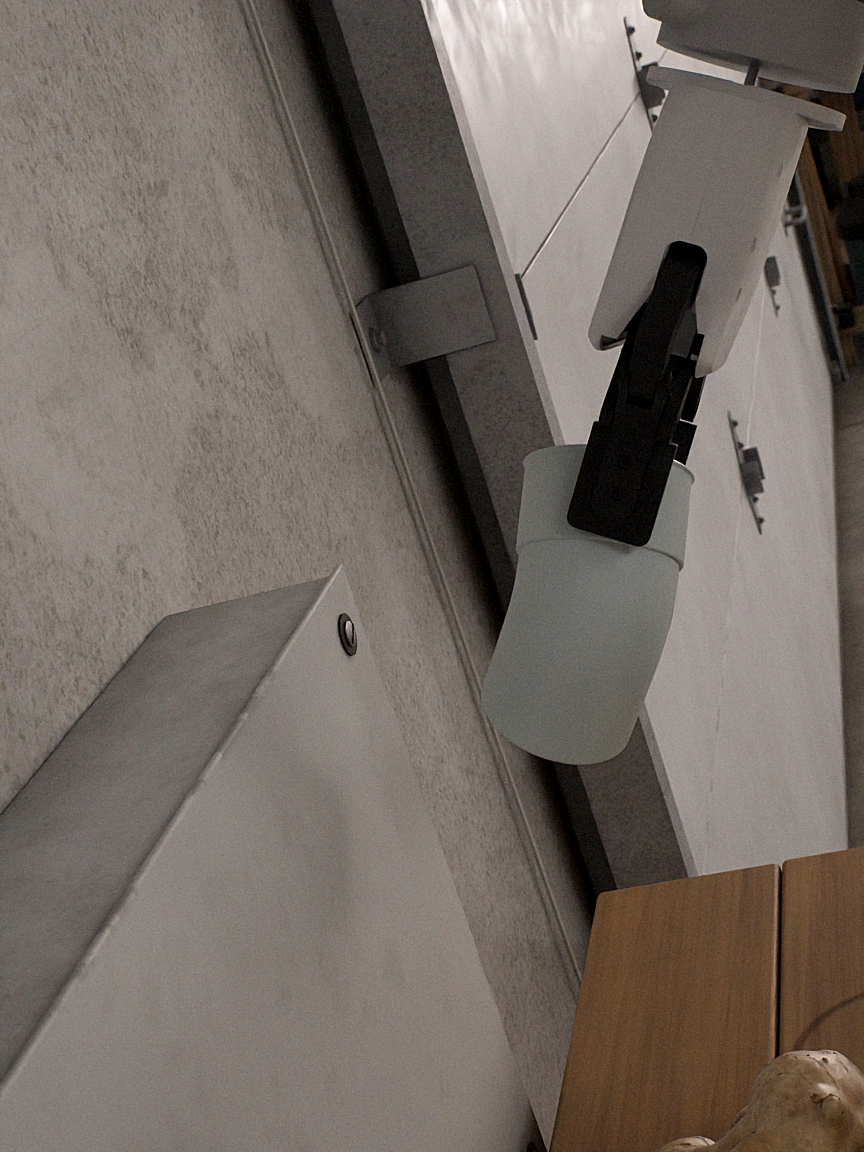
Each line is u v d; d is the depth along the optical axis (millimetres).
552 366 1423
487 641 1272
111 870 554
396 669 1069
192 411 868
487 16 1482
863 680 3219
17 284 731
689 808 1562
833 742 2805
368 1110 658
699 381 740
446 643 1177
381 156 1186
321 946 650
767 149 646
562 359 1467
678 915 940
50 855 579
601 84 2009
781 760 2194
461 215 1145
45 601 694
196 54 985
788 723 2340
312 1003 632
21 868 577
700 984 877
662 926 935
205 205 946
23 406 712
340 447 1064
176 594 805
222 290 941
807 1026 822
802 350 4098
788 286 4126
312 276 1086
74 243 789
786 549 2811
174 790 596
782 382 3420
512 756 1266
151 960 530
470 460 1250
